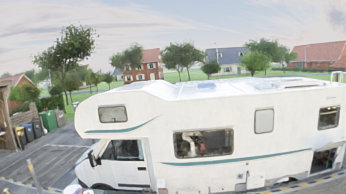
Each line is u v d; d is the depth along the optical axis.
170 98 3.310
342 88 2.778
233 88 3.829
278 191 2.983
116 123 3.269
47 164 4.795
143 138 3.432
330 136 2.960
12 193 3.118
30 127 6.853
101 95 3.205
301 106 2.928
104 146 3.528
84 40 19.418
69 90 20.468
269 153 3.127
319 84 3.258
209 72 23.529
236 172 3.242
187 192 3.393
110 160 3.633
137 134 3.269
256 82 4.512
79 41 20.064
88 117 3.304
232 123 3.090
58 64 20.172
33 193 3.275
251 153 3.154
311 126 2.968
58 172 4.361
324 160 3.527
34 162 4.870
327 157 3.225
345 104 2.821
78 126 3.359
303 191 2.766
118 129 3.285
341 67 5.183
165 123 3.188
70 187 2.670
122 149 4.157
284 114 2.982
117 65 41.224
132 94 3.151
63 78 20.484
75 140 6.947
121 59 40.291
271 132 3.057
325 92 2.834
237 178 3.296
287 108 2.959
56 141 6.863
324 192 2.532
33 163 4.795
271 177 3.208
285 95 2.926
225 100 3.035
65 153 5.661
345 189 2.369
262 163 3.171
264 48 34.581
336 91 2.804
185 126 3.168
